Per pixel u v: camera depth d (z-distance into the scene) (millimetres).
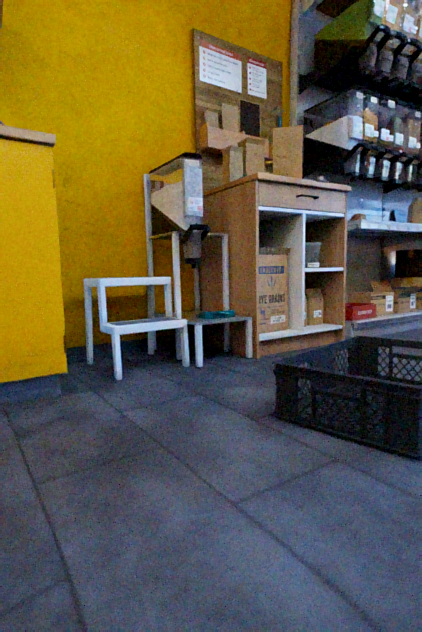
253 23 2429
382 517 691
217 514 707
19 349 1286
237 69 2356
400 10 2290
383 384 926
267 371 1693
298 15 2529
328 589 543
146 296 2173
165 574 572
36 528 685
